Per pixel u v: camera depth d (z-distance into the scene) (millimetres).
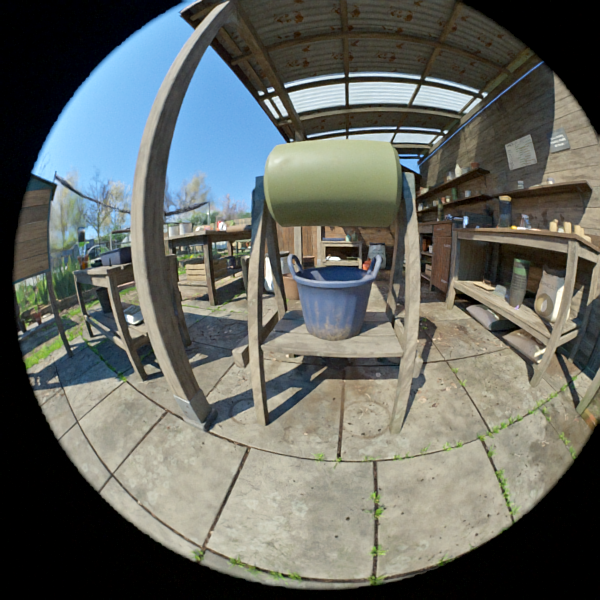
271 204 533
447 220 1720
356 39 629
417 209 3838
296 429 571
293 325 748
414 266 542
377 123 2182
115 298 526
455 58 561
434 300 1947
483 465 249
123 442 235
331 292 564
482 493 145
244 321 1515
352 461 429
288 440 516
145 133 273
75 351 490
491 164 1333
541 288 635
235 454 417
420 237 2683
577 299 447
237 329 1361
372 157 449
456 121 1765
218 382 787
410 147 2819
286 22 408
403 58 793
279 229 4255
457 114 1532
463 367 816
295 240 2257
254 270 595
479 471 235
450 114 1549
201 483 258
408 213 551
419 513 180
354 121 2142
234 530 128
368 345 596
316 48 745
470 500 145
